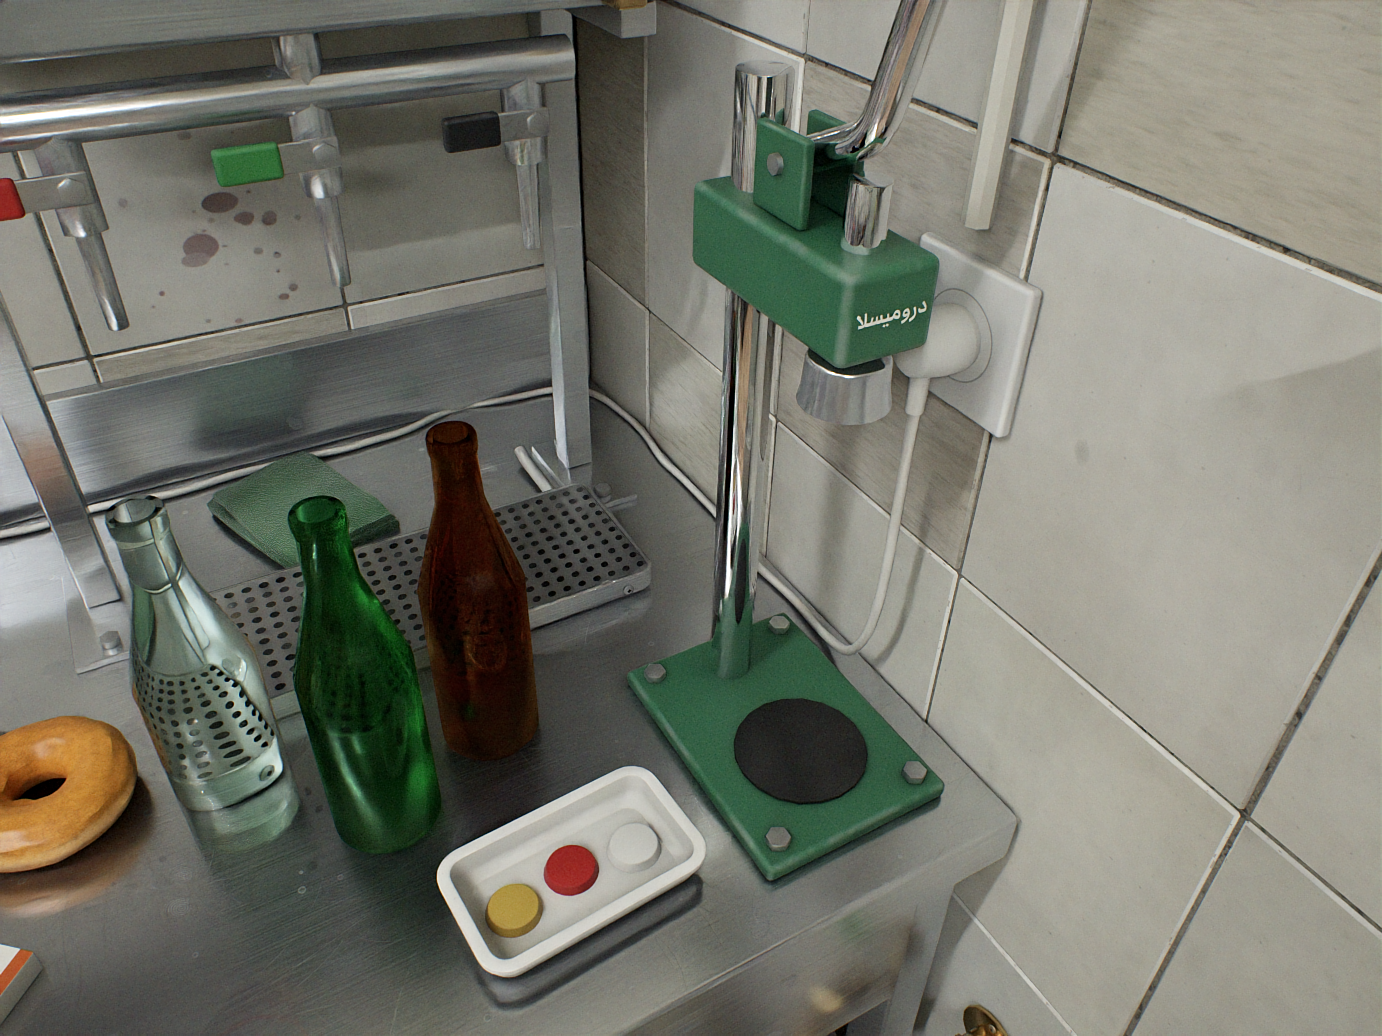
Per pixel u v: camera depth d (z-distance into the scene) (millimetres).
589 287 1006
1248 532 447
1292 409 414
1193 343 444
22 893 584
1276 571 441
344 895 587
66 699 699
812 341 469
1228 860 510
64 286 789
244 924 572
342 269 606
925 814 638
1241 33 389
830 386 482
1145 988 592
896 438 646
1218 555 464
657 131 800
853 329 450
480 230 928
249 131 793
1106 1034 633
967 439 588
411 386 959
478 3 547
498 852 598
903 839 623
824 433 716
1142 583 507
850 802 629
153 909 578
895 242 464
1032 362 528
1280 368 413
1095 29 443
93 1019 529
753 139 493
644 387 960
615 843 606
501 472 919
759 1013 619
